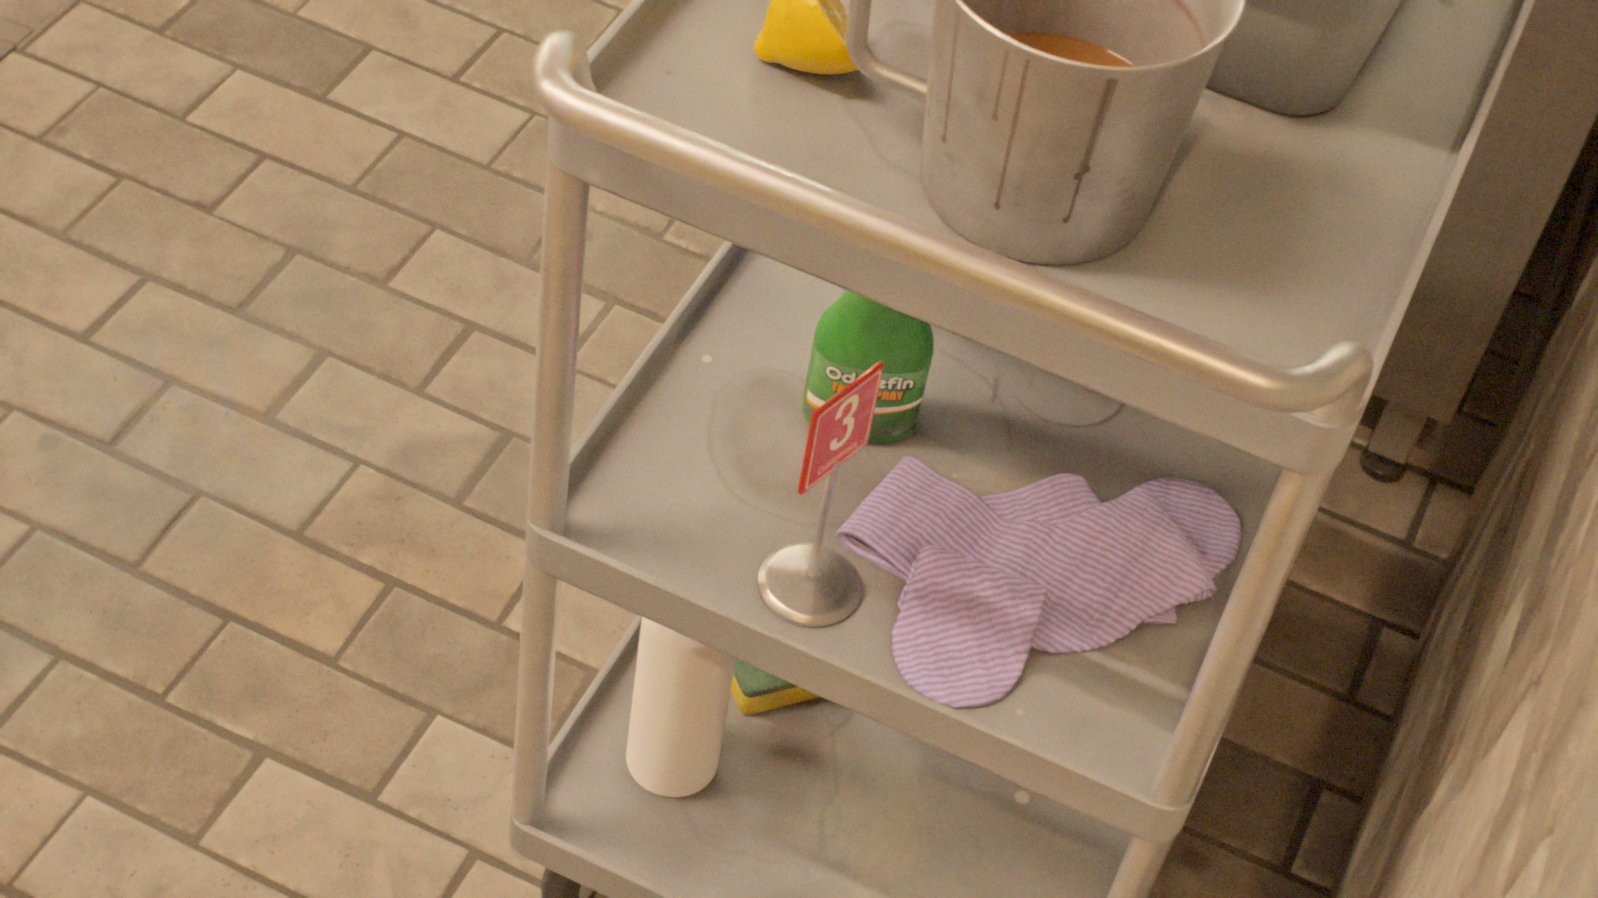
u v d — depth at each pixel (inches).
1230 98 55.58
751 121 52.96
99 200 96.52
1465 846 50.26
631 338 94.85
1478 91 56.85
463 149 101.07
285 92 102.06
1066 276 50.88
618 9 108.67
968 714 60.07
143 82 101.30
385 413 90.75
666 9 55.15
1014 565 62.78
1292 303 51.18
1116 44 52.50
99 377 90.15
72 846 76.85
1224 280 51.40
